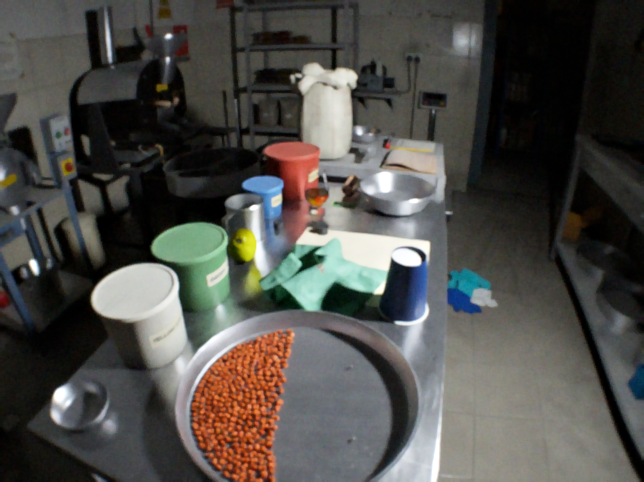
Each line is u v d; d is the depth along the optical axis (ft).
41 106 6.262
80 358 5.239
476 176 11.264
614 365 4.272
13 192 4.629
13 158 4.555
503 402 4.597
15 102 4.257
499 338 5.707
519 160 14.129
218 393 1.630
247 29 9.167
